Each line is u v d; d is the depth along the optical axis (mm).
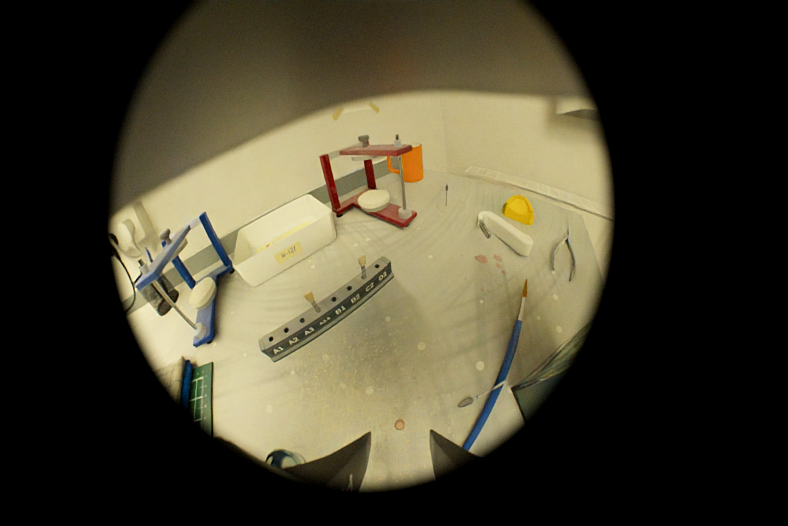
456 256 205
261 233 341
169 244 128
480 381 70
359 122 475
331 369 116
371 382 101
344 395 92
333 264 252
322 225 276
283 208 365
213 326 139
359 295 179
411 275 202
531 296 105
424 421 60
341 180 474
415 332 136
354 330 153
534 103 307
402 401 80
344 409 80
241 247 274
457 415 55
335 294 173
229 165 300
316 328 151
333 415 76
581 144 191
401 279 201
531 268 131
